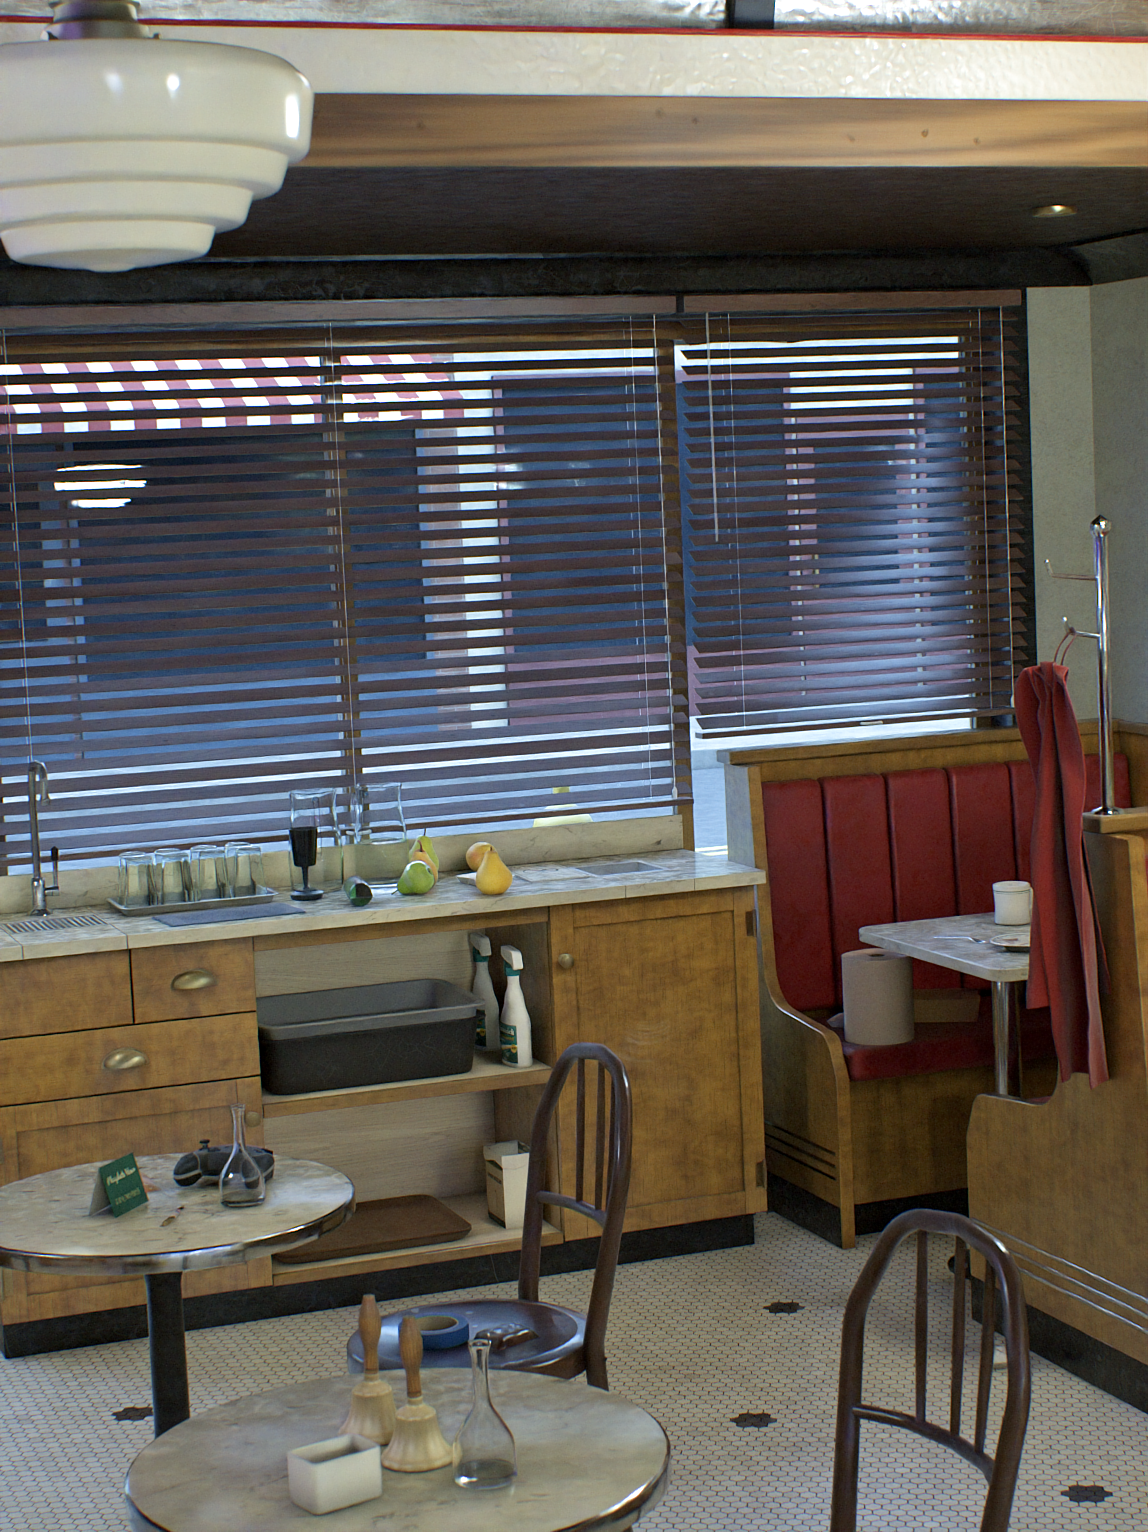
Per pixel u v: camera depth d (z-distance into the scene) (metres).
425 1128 6.517
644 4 4.870
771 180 5.172
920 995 6.618
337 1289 6.048
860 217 5.981
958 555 6.977
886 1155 6.405
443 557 6.462
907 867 6.814
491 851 6.066
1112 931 5.117
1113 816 5.112
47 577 6.134
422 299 6.441
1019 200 5.767
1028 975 5.173
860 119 4.955
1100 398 7.081
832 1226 6.370
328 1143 6.433
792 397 6.776
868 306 6.799
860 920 6.769
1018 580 7.049
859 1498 4.781
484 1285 6.174
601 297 6.602
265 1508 2.846
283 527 6.320
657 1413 5.269
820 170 5.043
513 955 6.155
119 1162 4.096
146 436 6.194
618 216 5.718
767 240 6.440
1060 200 5.807
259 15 4.632
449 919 6.017
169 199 2.885
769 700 6.827
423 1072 6.097
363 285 6.372
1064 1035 5.170
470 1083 6.064
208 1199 4.132
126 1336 5.884
